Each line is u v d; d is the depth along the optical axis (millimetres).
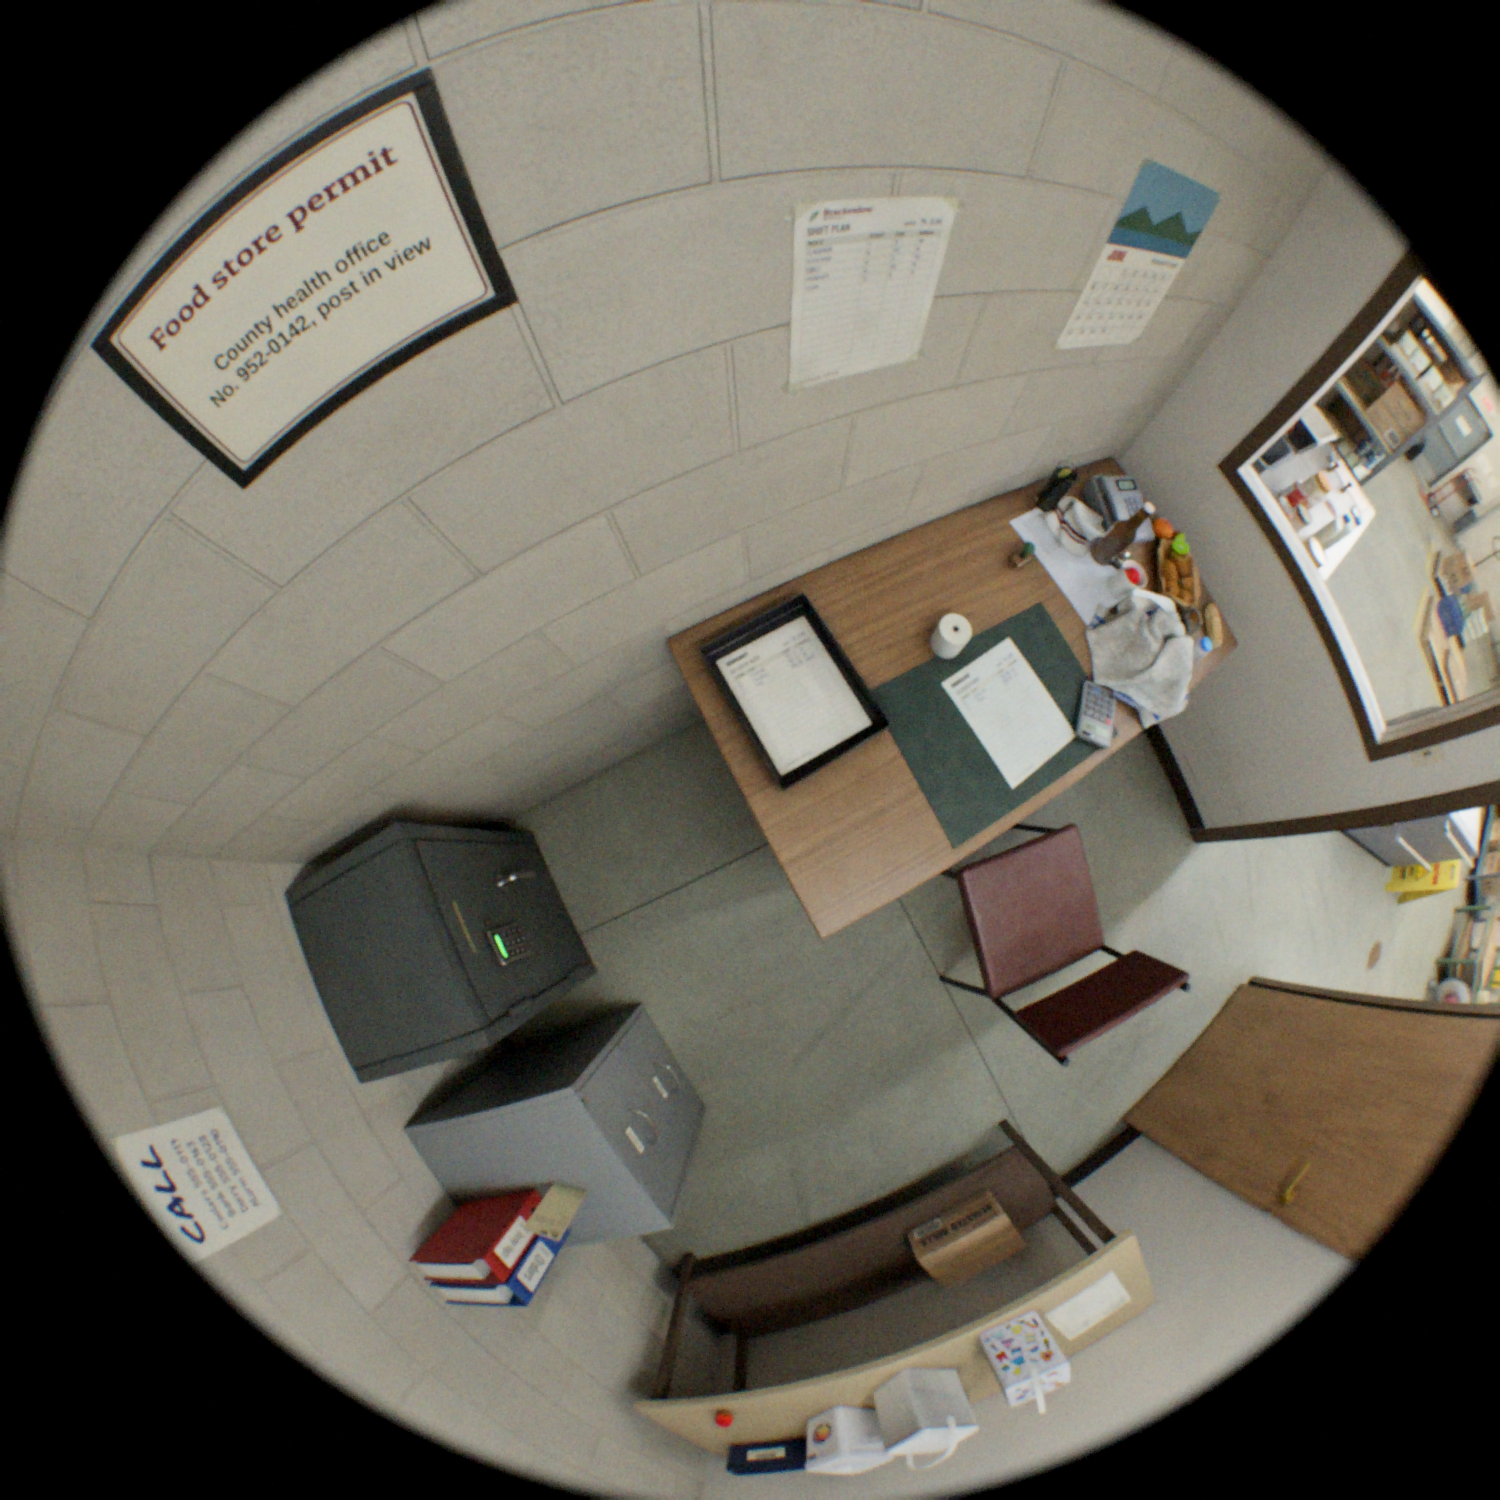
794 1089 1543
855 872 1006
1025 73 169
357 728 748
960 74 183
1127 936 1654
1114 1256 609
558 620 842
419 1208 693
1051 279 516
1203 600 1167
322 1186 494
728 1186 1435
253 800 686
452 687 832
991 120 242
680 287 386
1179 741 1663
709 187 285
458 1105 986
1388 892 1602
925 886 1715
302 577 425
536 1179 850
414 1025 875
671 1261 1320
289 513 348
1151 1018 1564
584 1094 948
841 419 703
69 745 226
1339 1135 509
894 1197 1416
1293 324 513
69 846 277
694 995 1624
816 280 436
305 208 116
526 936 1302
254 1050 576
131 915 403
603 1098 1006
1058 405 894
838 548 1123
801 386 600
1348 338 386
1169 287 557
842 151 276
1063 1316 556
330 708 654
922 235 404
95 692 243
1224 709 1378
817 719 1068
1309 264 351
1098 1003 925
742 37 135
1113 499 1131
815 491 866
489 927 1144
